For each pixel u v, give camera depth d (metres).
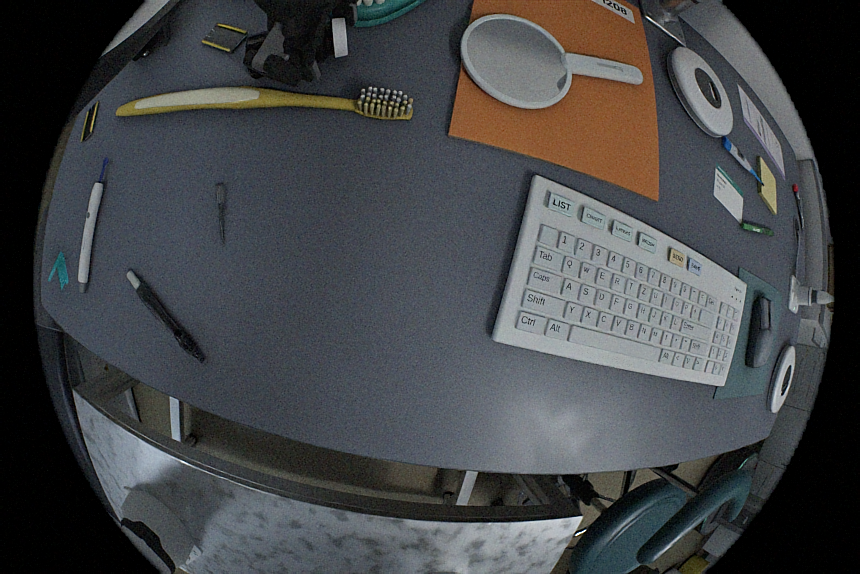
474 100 0.304
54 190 0.220
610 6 0.329
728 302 0.362
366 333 0.303
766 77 0.315
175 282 0.272
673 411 0.365
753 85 0.390
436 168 0.307
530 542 0.469
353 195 0.297
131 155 0.255
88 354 0.698
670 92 0.352
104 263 0.254
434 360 0.313
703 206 0.362
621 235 0.321
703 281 0.351
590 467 0.346
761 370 0.406
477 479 1.119
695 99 0.329
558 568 1.215
